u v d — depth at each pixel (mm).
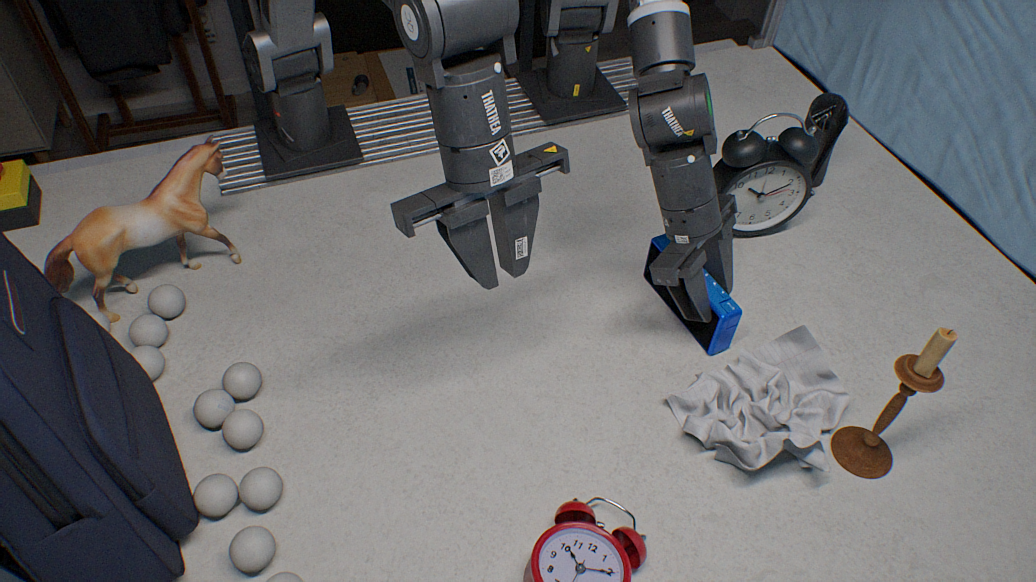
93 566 551
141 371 705
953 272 911
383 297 863
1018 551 677
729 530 684
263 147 1001
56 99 2196
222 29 2372
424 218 570
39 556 519
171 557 616
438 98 529
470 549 667
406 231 559
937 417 771
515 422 755
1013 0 851
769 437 704
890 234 953
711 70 1202
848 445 734
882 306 871
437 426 750
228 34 2389
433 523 682
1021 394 792
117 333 820
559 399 775
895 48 1016
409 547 667
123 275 877
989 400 786
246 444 710
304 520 681
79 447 517
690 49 687
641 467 725
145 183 987
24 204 903
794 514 696
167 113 2453
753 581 653
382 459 724
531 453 732
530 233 622
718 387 749
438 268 896
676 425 757
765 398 741
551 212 967
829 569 662
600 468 723
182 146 1046
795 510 698
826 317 858
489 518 686
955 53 935
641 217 964
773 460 733
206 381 780
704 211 725
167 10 2070
